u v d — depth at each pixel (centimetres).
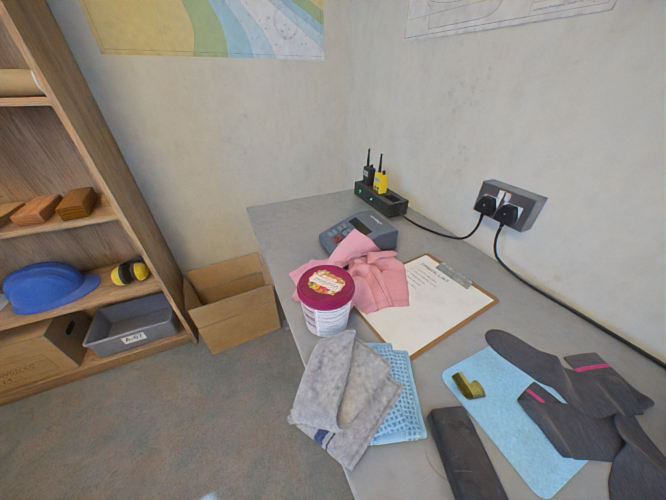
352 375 38.6
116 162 91.4
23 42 57.7
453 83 71.2
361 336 49.6
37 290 91.9
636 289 47.5
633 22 40.0
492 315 54.2
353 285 45.9
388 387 38.7
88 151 73.5
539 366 44.0
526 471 32.4
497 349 46.8
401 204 89.8
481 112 66.0
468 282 60.6
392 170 106.7
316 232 82.6
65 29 76.8
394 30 86.1
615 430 36.0
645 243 45.0
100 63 83.7
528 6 51.4
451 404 39.3
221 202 126.5
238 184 125.2
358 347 41.8
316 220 89.5
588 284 54.2
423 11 73.8
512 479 32.0
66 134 88.1
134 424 101.7
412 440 34.9
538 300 57.9
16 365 100.0
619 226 47.5
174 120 100.5
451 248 75.4
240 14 91.6
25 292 90.5
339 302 42.8
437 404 39.3
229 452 94.4
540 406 38.2
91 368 113.5
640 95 41.2
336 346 42.0
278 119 116.7
